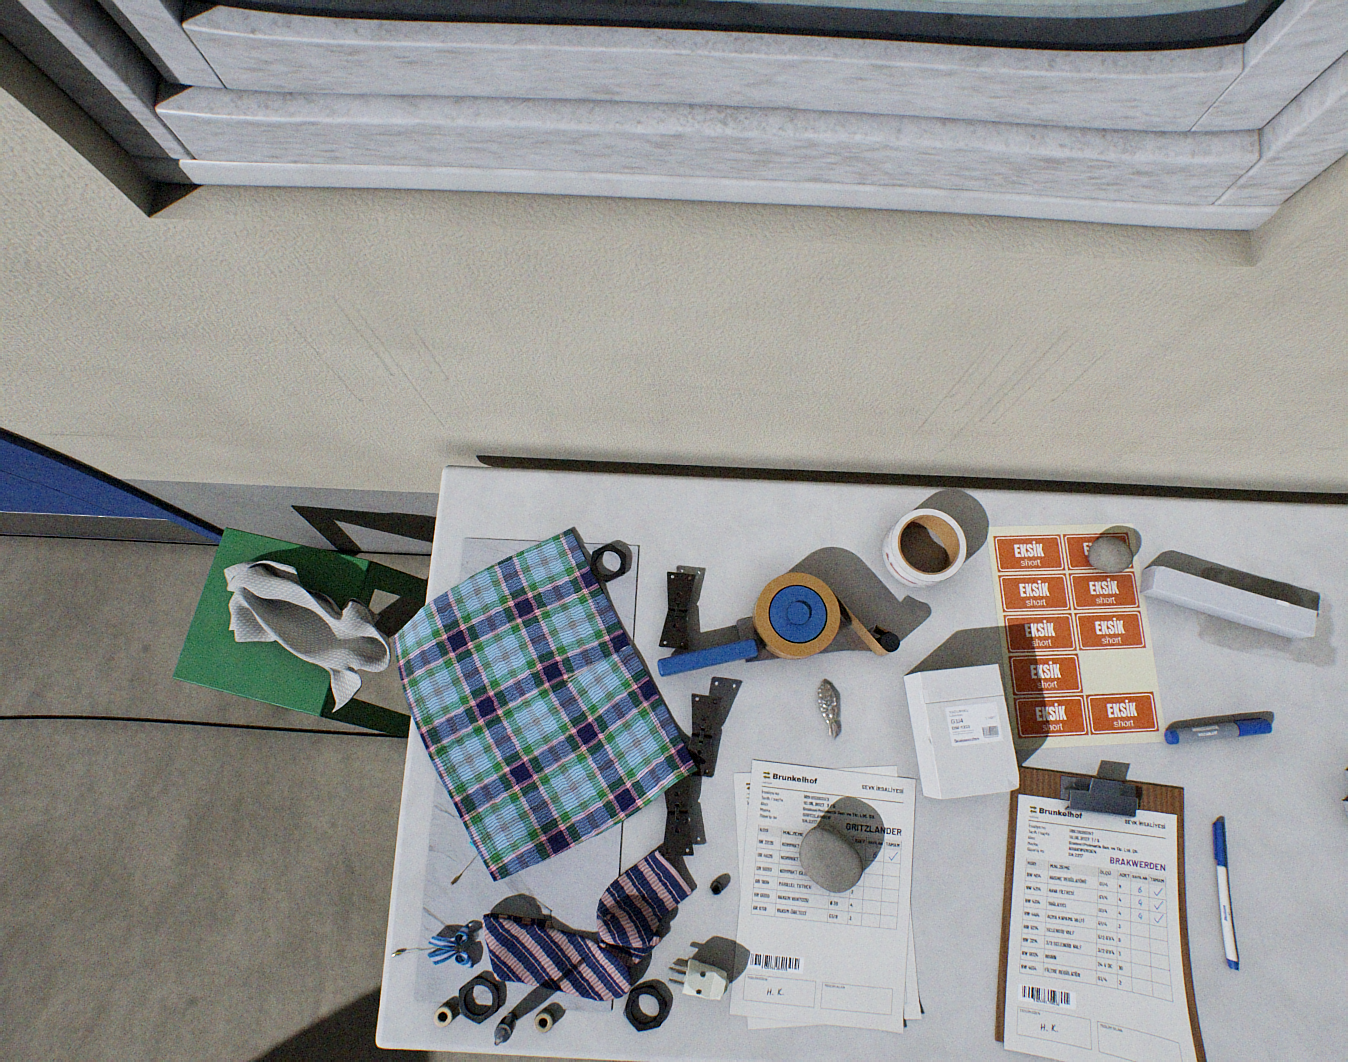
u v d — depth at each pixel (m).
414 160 0.608
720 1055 0.938
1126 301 0.697
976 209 0.636
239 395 0.988
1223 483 1.144
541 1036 0.941
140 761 1.719
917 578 1.041
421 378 0.919
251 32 0.526
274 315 0.789
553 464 1.190
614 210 0.645
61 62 0.544
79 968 1.622
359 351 0.859
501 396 0.957
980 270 0.665
